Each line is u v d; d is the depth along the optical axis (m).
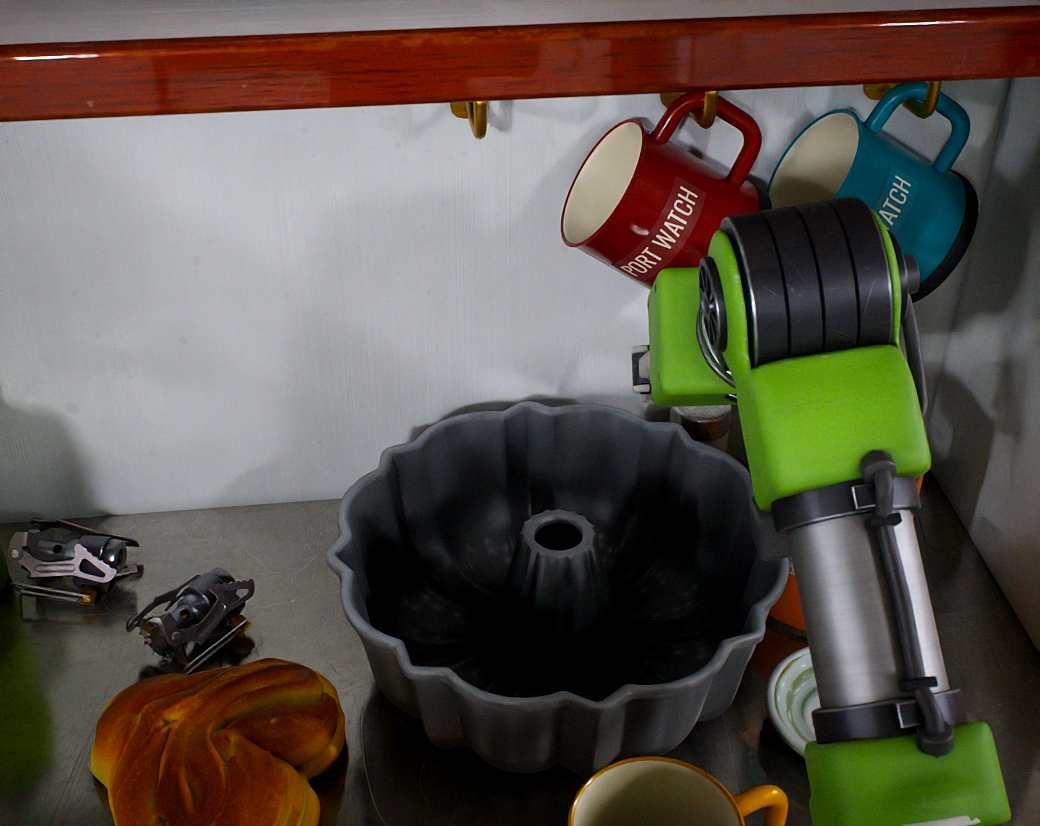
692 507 0.847
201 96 0.500
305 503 0.932
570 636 0.766
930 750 0.459
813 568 0.495
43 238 0.791
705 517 0.844
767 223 0.512
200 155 0.773
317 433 0.901
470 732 0.702
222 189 0.787
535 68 0.510
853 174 0.743
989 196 0.845
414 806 0.728
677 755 0.757
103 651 0.818
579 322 0.874
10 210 0.778
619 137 0.784
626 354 0.894
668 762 0.638
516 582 0.768
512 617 0.776
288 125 0.769
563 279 0.853
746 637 0.694
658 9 0.533
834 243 0.501
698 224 0.748
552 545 0.778
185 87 0.497
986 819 0.458
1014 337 0.825
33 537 0.846
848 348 0.510
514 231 0.828
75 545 0.837
